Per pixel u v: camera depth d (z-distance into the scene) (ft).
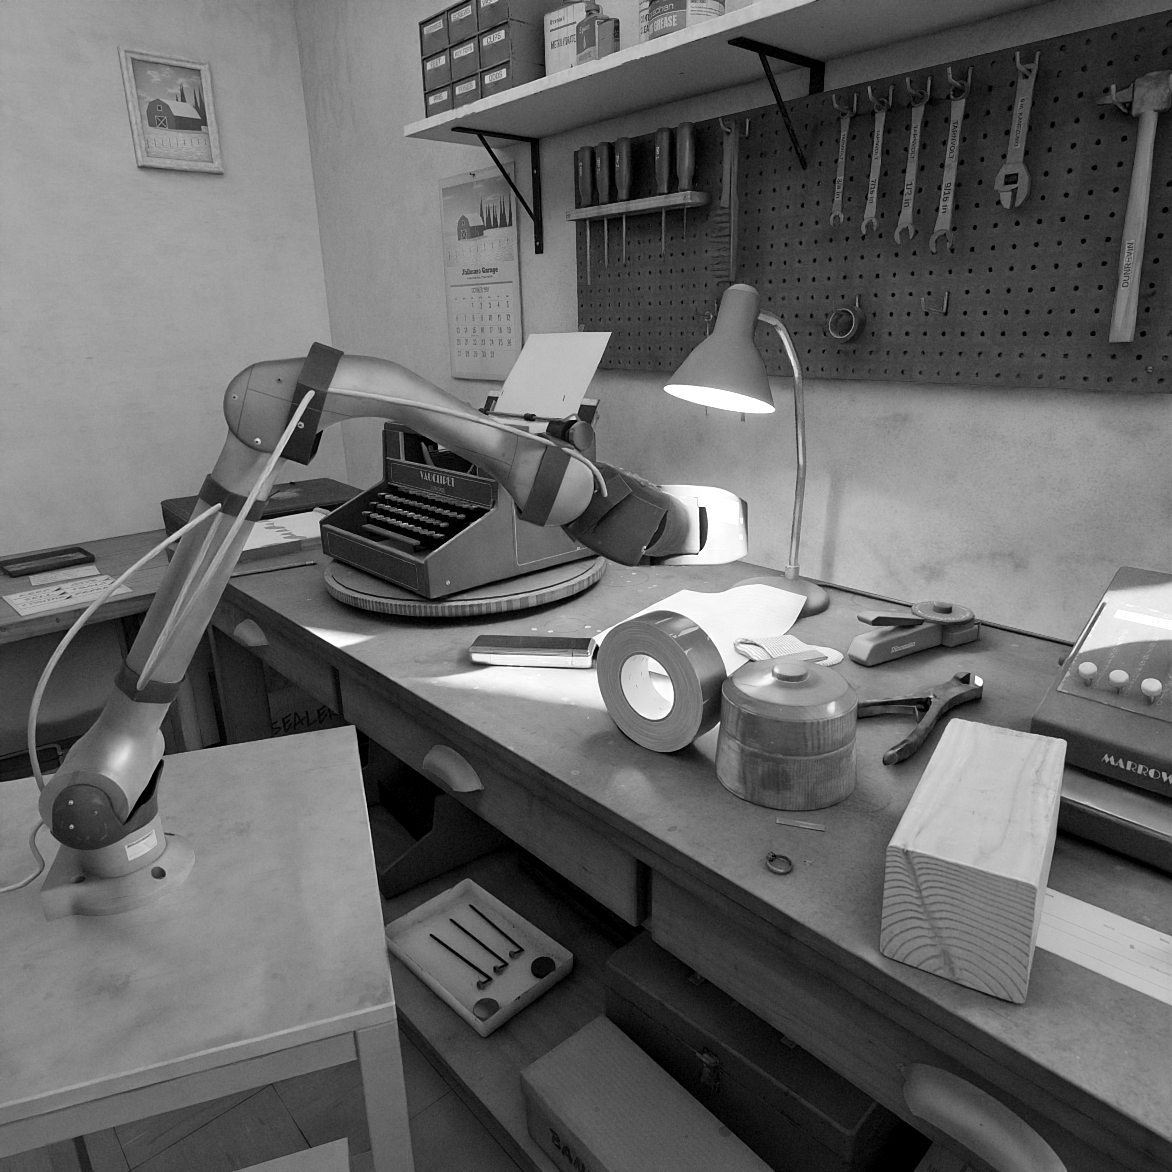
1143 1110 1.477
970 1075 1.787
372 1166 3.813
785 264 4.150
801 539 4.448
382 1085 2.011
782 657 3.362
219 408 7.388
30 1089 1.754
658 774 2.590
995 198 3.303
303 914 2.251
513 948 4.874
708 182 4.379
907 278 3.634
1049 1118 1.590
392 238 6.752
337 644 3.693
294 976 2.039
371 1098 2.012
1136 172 2.872
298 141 7.347
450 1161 4.334
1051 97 3.086
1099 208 3.052
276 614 4.145
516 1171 4.275
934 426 3.772
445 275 6.273
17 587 5.723
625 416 5.226
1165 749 2.138
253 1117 4.600
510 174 5.481
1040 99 3.113
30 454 6.518
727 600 4.035
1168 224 2.911
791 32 3.344
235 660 5.653
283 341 7.636
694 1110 3.466
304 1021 1.907
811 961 1.962
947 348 3.574
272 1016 1.923
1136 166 2.869
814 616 3.889
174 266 6.907
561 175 5.170
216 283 7.150
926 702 2.946
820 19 3.202
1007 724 2.846
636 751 2.730
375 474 7.883
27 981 2.044
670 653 2.573
